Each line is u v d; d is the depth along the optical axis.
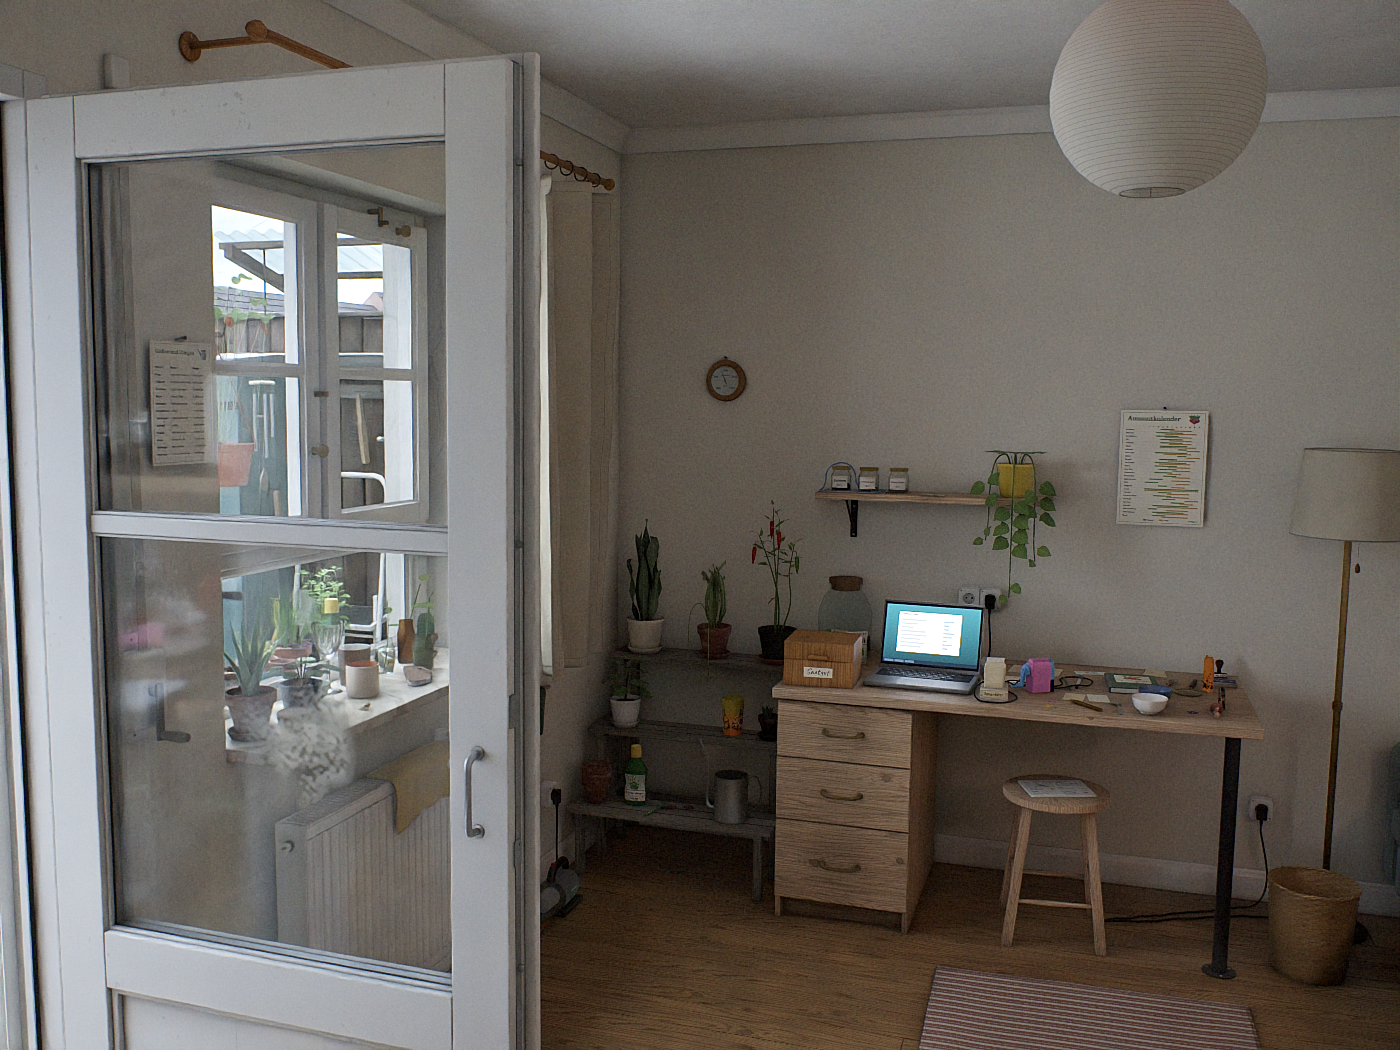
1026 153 4.082
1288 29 3.131
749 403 4.455
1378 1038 3.165
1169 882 4.136
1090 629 4.156
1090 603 4.149
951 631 3.981
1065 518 4.149
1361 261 3.802
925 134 4.165
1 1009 2.240
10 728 2.196
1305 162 3.826
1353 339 3.829
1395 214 3.761
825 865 3.820
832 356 4.345
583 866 4.213
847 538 4.388
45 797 2.146
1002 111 4.032
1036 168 4.076
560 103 3.922
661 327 4.532
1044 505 3.948
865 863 3.780
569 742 4.301
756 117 4.227
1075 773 4.214
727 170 4.402
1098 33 2.275
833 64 3.541
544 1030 3.177
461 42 3.290
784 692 3.780
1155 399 4.026
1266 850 4.044
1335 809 3.967
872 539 4.360
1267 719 4.007
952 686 3.765
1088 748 4.193
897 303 4.258
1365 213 3.786
